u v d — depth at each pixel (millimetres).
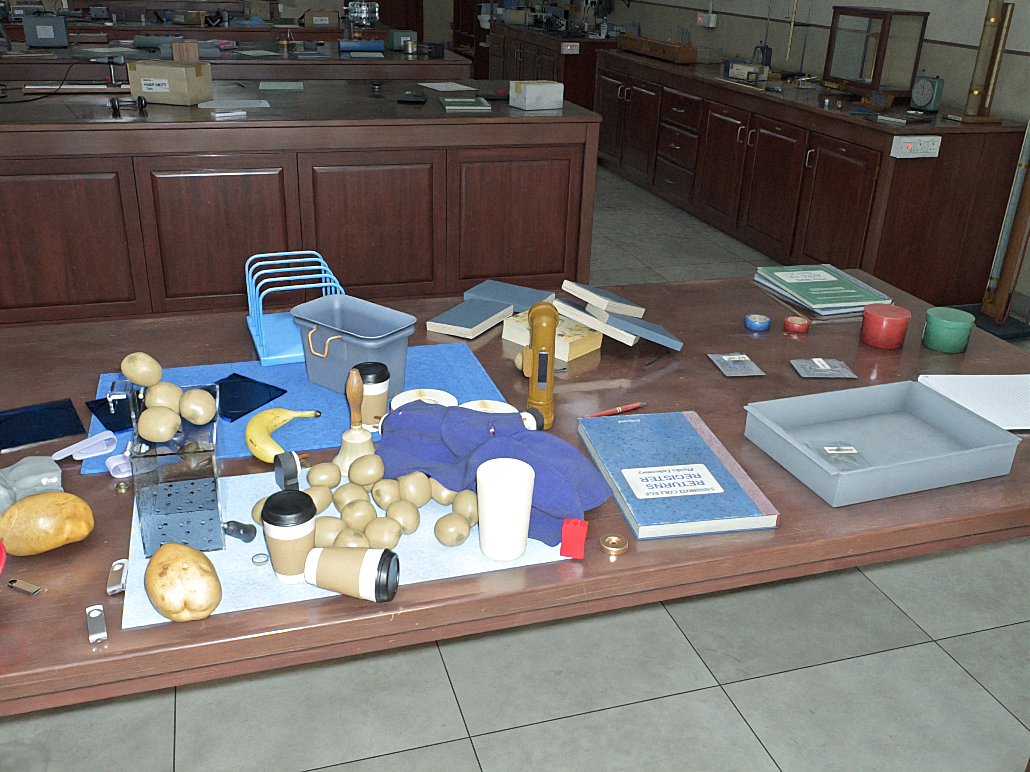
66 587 1163
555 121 4121
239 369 1764
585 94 8374
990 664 2285
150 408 1185
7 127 3502
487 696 2130
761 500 1360
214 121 3712
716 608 2447
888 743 2042
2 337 1877
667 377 1808
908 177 4326
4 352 1810
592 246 5461
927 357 1946
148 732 1999
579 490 1302
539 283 4445
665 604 2455
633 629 2359
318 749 1973
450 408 1380
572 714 2088
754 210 5353
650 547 1284
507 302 2109
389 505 1289
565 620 2382
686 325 2069
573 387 1752
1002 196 4533
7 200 3625
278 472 1374
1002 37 4325
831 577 2588
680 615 2416
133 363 1204
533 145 4163
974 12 4724
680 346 1901
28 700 1133
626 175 7129
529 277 4417
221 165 3808
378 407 1529
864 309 1998
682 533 1312
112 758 1932
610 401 1702
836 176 4620
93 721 2022
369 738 2005
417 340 1936
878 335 1974
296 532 1136
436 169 4078
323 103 4220
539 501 1272
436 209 4150
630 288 2287
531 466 1289
